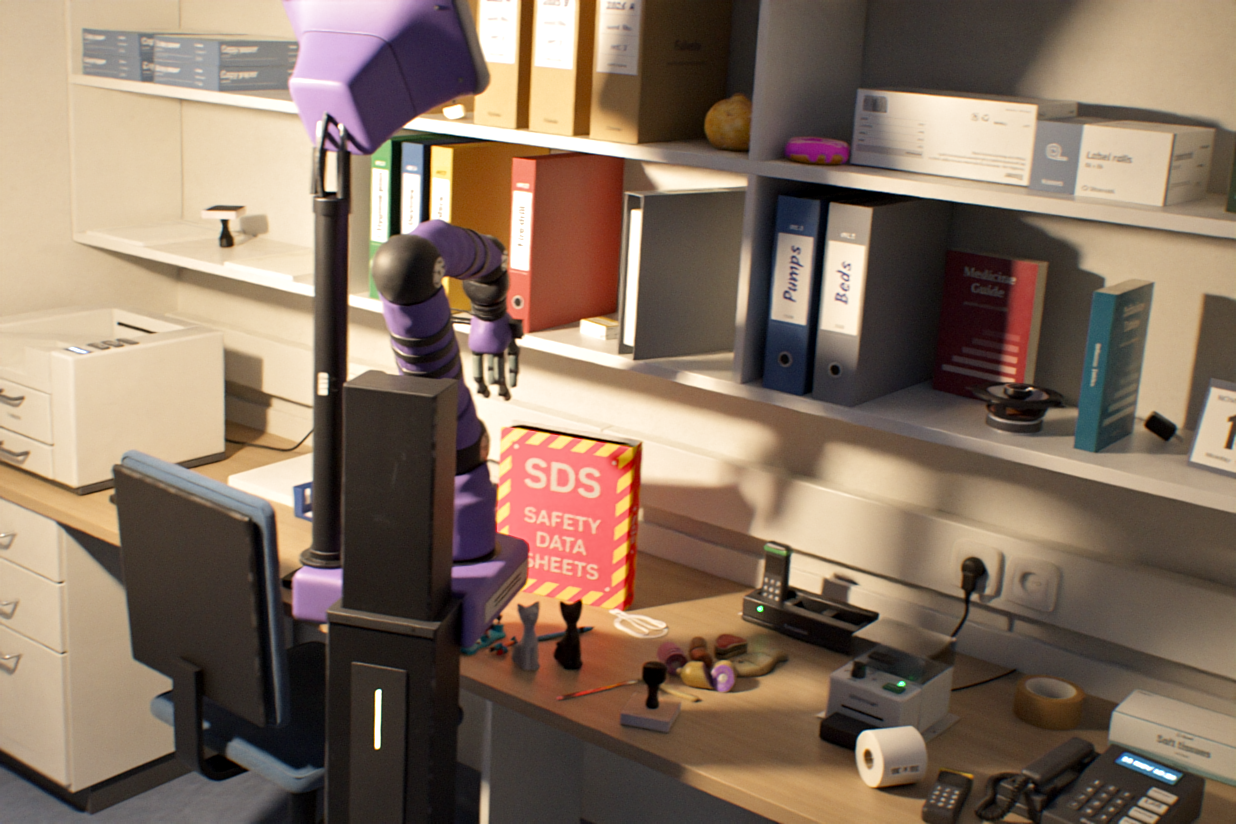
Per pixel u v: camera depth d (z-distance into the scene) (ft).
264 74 11.298
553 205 9.582
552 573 9.637
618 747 7.942
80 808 11.811
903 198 8.665
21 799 11.907
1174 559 8.329
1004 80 8.470
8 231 11.965
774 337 8.494
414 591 7.372
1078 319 8.436
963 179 7.926
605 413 10.603
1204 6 7.766
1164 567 8.370
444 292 7.276
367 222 10.494
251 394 12.928
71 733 11.403
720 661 8.580
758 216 8.450
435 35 7.377
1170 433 7.879
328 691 7.572
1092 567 8.457
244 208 12.003
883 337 8.401
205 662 9.446
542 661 8.776
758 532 9.789
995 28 8.452
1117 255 8.246
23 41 11.749
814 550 9.551
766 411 9.788
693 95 9.241
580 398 10.719
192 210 13.005
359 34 7.356
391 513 7.310
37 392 11.092
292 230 12.271
